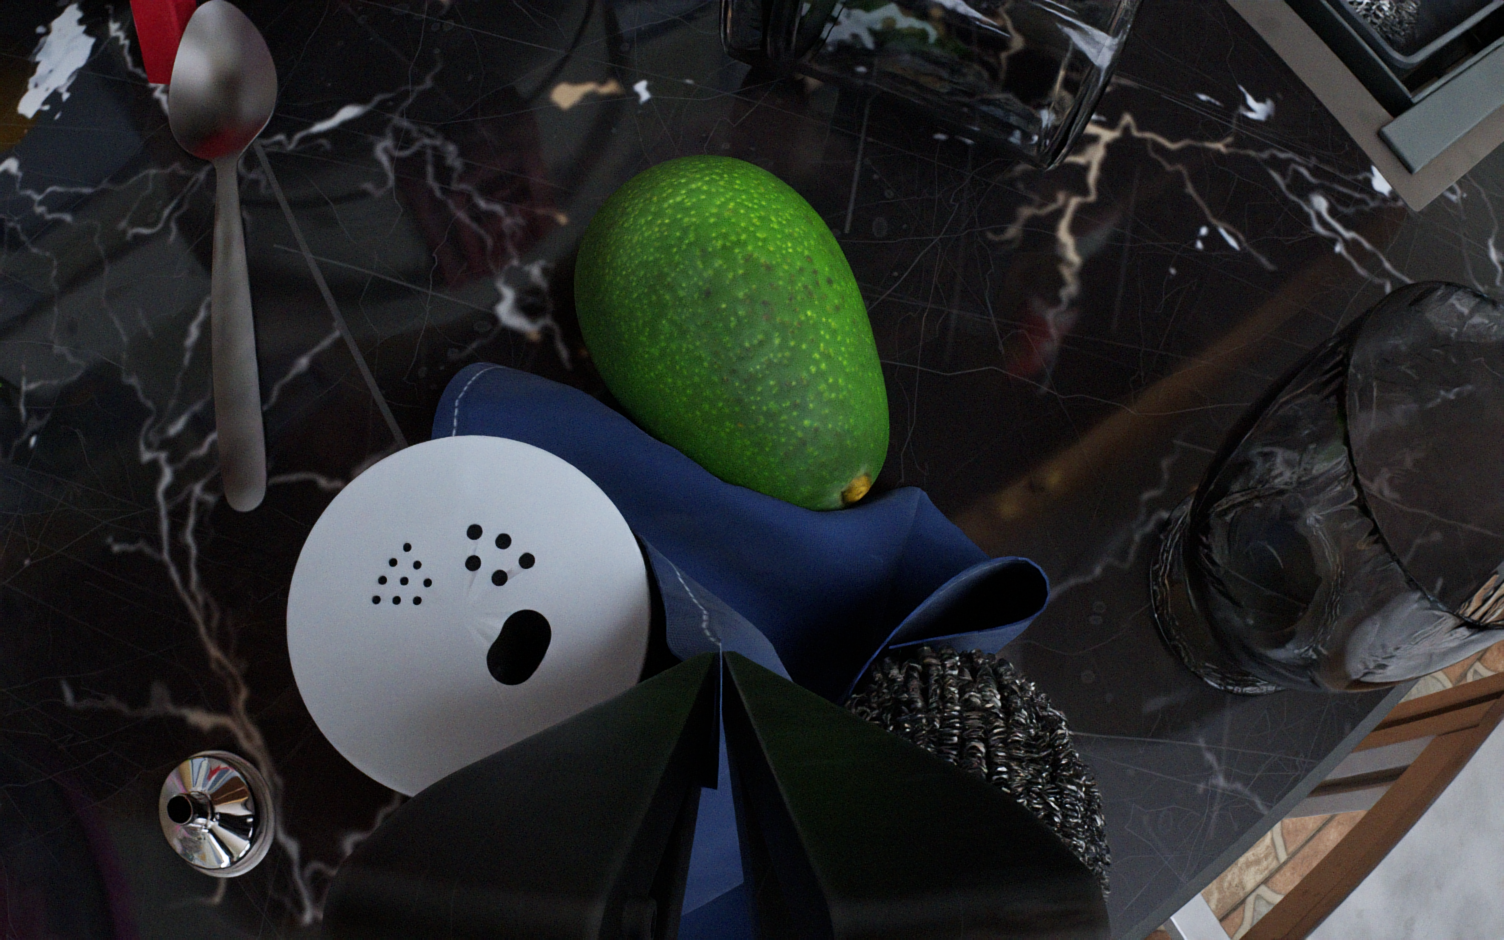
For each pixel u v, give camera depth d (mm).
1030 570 239
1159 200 335
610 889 71
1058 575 291
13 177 337
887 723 210
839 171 335
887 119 343
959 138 341
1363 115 352
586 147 337
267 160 337
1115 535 295
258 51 340
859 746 101
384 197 331
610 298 256
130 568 287
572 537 172
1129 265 326
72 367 310
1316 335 319
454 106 343
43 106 349
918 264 324
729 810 191
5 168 339
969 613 286
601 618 168
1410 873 327
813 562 257
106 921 250
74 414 304
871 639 268
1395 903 324
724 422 250
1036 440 305
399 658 165
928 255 325
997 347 315
